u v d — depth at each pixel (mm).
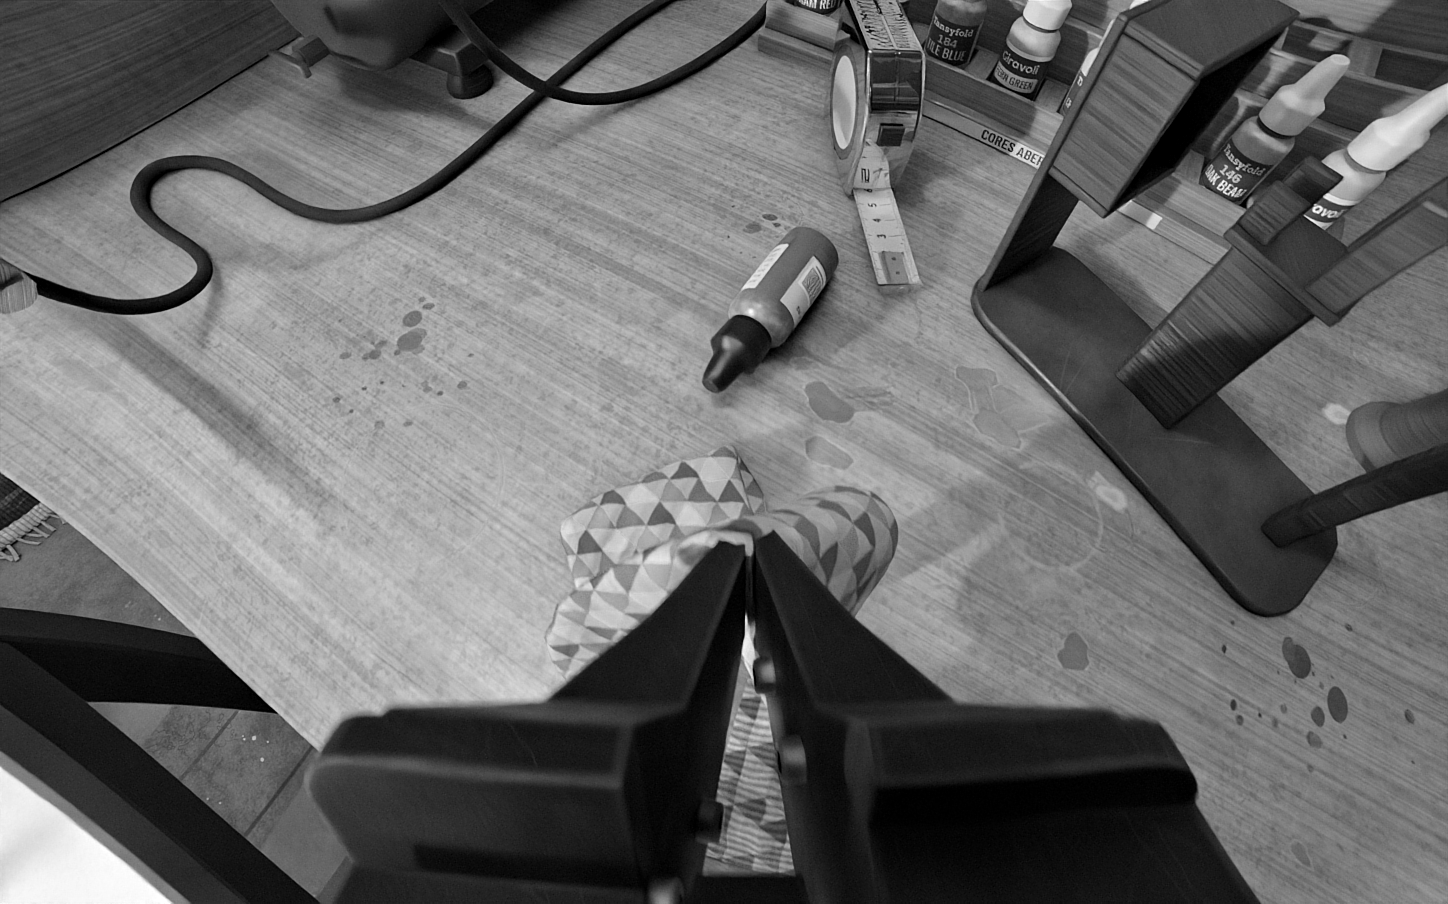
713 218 288
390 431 238
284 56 271
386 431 238
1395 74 265
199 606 206
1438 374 277
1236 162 264
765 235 285
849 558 140
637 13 351
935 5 316
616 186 294
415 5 267
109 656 256
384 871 54
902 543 230
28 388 239
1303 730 205
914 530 232
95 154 296
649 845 57
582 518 216
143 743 838
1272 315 183
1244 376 270
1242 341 197
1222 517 232
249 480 227
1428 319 292
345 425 239
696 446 241
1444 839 193
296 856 792
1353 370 276
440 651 206
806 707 75
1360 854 190
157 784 192
